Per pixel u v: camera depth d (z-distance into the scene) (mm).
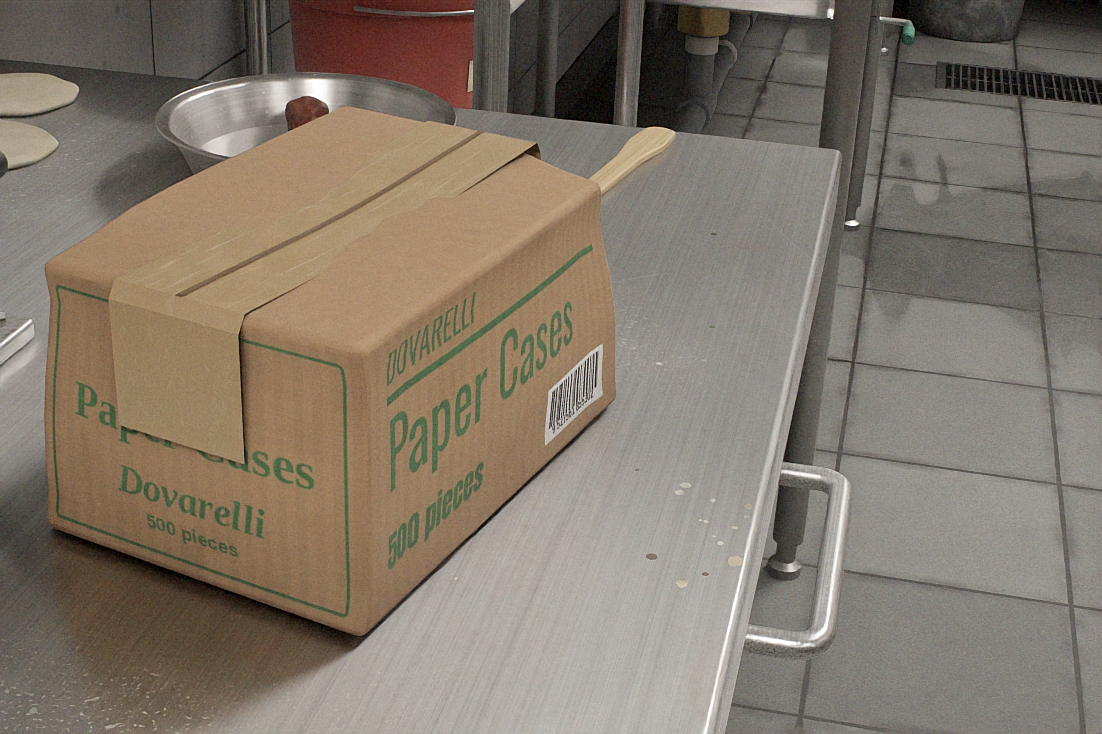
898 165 3398
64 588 520
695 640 510
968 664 1846
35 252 764
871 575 2003
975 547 2070
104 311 503
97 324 507
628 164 896
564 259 577
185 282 491
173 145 907
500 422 553
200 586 525
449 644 503
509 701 479
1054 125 3700
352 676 486
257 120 931
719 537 565
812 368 1861
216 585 520
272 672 486
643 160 911
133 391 500
